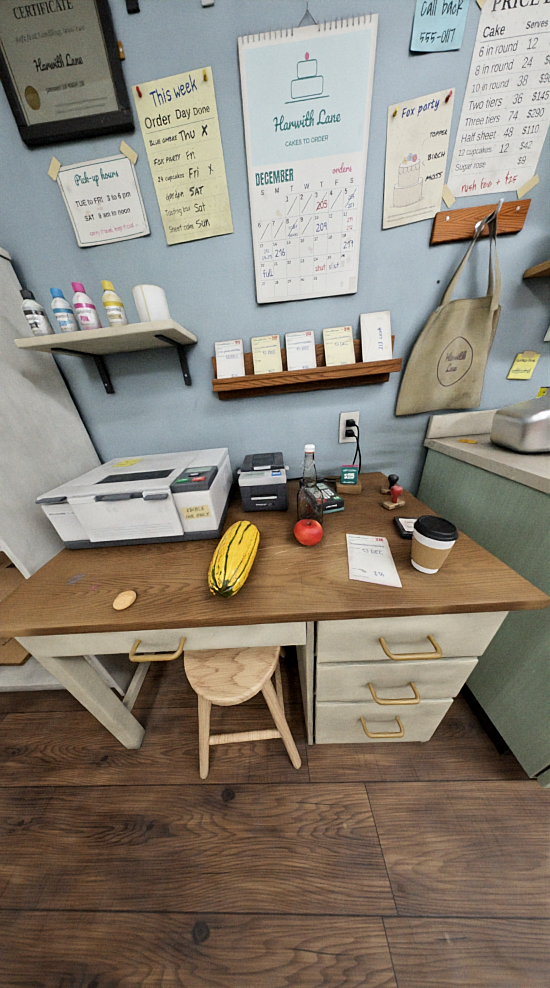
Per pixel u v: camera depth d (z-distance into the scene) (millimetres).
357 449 747
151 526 547
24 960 481
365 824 585
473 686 718
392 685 505
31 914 524
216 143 523
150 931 494
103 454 873
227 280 635
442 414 789
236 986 441
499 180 545
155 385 760
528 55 466
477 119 504
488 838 551
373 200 563
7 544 544
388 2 442
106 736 789
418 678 490
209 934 485
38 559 611
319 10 447
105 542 585
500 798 599
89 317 536
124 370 740
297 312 666
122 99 487
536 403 590
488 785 620
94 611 419
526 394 762
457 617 394
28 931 507
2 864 586
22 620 417
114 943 487
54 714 861
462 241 595
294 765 675
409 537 504
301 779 661
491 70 475
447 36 458
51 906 530
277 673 755
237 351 695
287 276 624
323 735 638
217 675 559
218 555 413
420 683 499
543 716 525
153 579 477
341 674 485
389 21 452
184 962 464
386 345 665
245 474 664
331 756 695
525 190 551
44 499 520
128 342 598
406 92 490
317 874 532
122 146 526
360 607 373
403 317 669
